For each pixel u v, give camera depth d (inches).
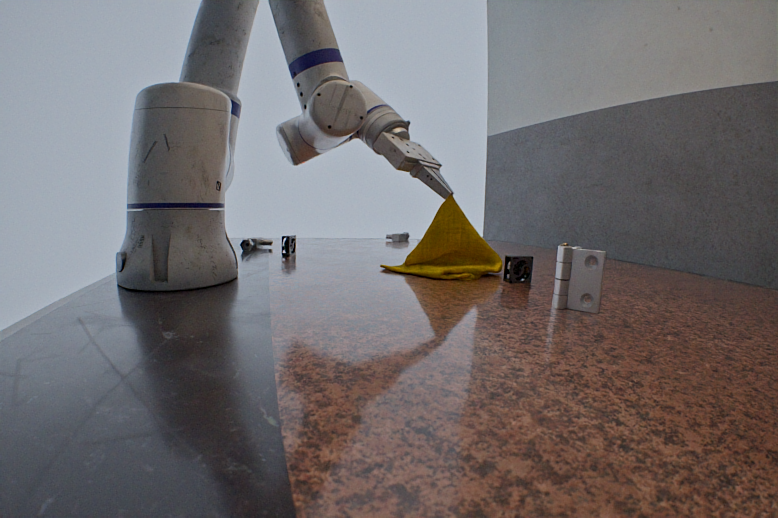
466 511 3.96
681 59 31.15
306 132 22.26
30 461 2.67
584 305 14.79
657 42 33.79
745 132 25.29
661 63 34.06
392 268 23.80
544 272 26.23
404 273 23.28
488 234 74.14
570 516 3.65
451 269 21.64
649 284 22.06
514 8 60.29
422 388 7.76
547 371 8.66
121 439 4.22
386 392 7.49
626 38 38.30
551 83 54.08
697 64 29.22
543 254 40.45
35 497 2.14
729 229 28.55
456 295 17.49
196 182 15.45
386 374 8.41
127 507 2.90
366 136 26.31
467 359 9.54
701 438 4.75
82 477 3.01
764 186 24.01
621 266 32.10
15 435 2.96
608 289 20.02
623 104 41.15
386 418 6.41
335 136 20.47
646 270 29.75
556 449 5.30
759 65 21.62
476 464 5.04
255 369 8.04
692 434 4.96
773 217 23.28
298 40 18.53
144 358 7.45
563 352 9.98
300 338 10.43
